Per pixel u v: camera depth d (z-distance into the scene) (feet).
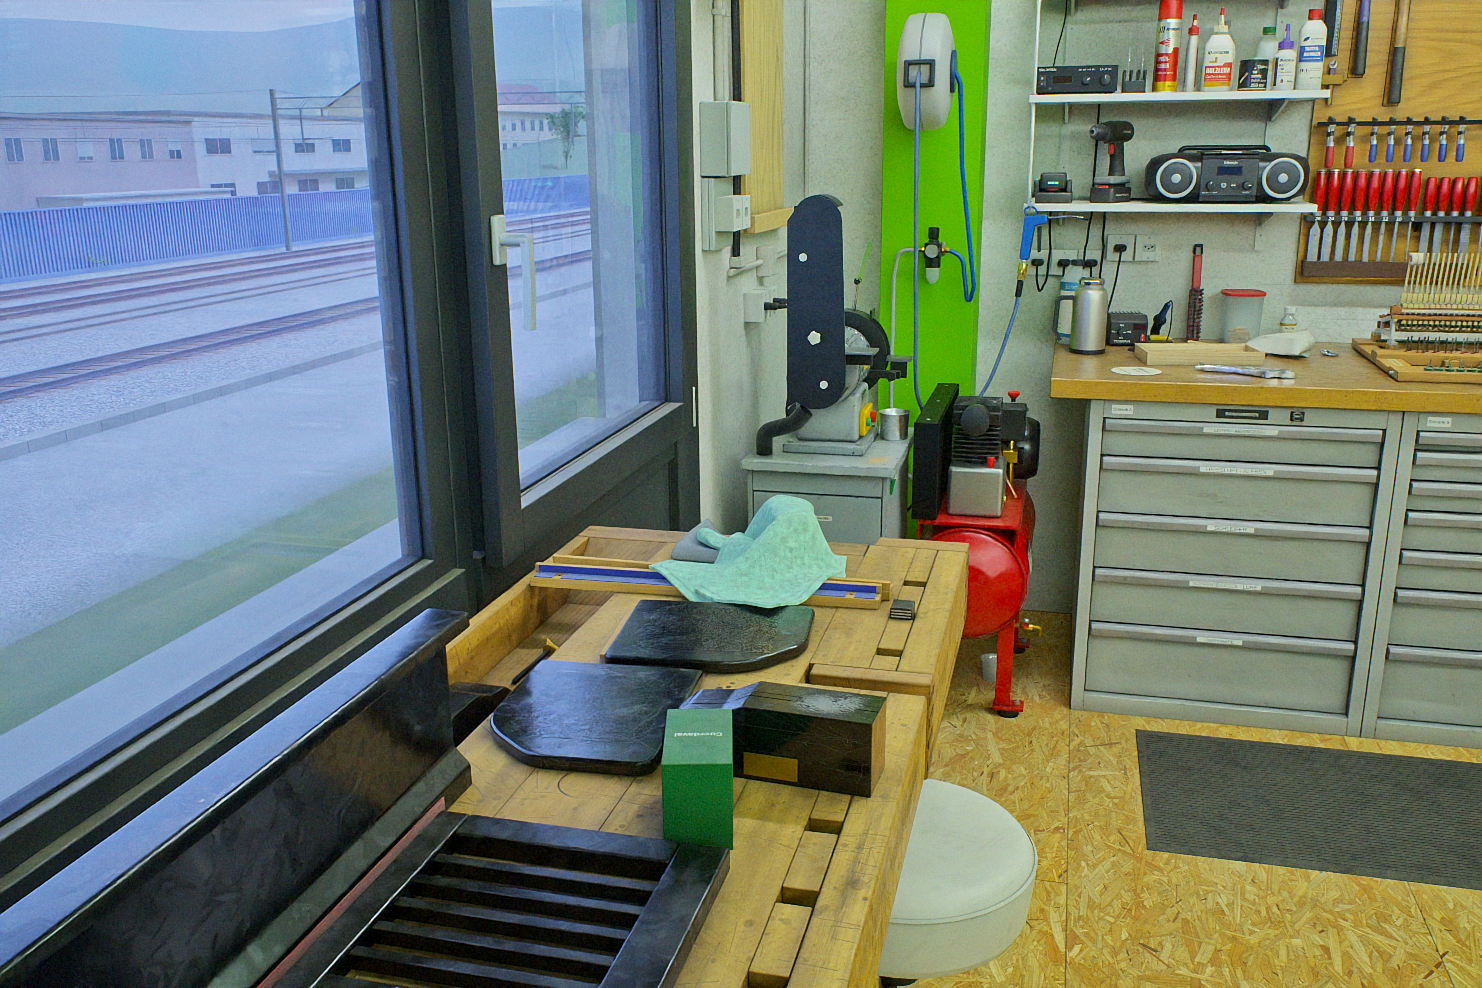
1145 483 10.456
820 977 3.108
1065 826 9.174
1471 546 9.950
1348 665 10.434
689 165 8.993
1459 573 10.026
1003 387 12.880
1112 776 9.891
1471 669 10.197
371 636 5.206
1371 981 7.452
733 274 10.104
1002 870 5.384
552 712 4.461
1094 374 10.418
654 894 3.334
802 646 5.066
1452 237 11.362
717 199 9.304
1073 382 10.235
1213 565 10.495
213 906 2.913
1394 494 9.917
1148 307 12.321
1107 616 10.836
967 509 10.535
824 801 3.943
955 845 5.592
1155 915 8.108
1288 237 11.842
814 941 3.249
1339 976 7.499
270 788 3.102
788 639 5.098
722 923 3.328
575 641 5.240
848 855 3.641
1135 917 8.089
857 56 12.382
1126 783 9.781
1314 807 9.370
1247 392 9.919
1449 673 10.248
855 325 10.596
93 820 3.776
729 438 10.527
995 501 10.457
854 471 9.669
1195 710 10.781
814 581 5.651
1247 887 8.402
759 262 10.912
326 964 3.060
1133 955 7.711
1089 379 10.206
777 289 11.925
